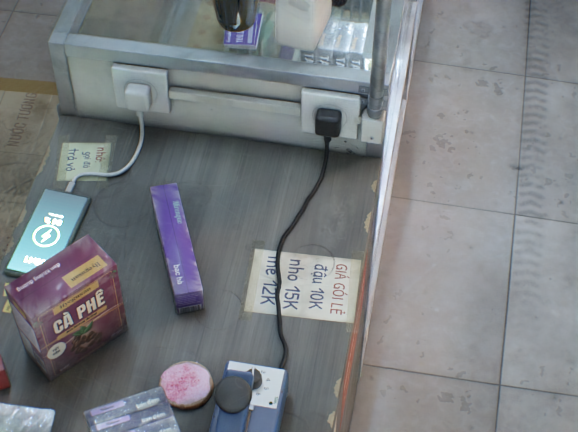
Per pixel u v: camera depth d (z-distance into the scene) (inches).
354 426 91.84
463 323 97.83
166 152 69.62
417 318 98.13
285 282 63.87
